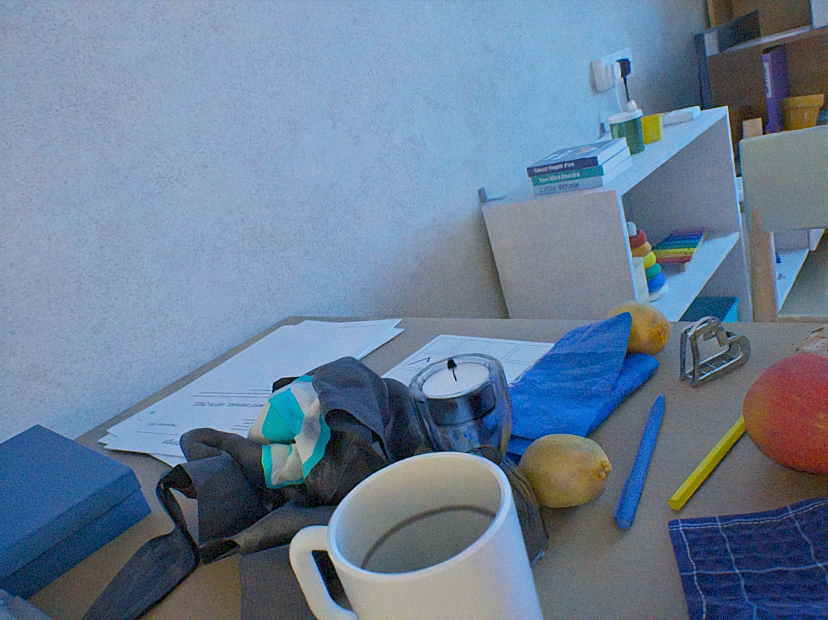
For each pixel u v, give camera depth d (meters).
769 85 2.461
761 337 0.502
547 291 1.303
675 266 1.619
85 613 0.419
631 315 0.505
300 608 0.338
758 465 0.368
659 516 0.353
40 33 0.716
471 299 1.334
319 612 0.309
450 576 0.231
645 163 1.254
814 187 0.795
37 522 0.461
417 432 0.432
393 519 0.306
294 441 0.424
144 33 0.807
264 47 0.944
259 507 0.435
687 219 1.804
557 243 1.240
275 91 0.959
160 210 0.822
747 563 0.302
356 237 1.085
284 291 0.971
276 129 0.960
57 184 0.729
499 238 1.321
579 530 0.360
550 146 1.586
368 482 0.297
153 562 0.440
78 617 0.418
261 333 0.913
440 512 0.311
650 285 1.451
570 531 0.362
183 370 0.846
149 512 0.518
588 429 0.438
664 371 0.496
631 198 1.880
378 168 1.125
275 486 0.458
